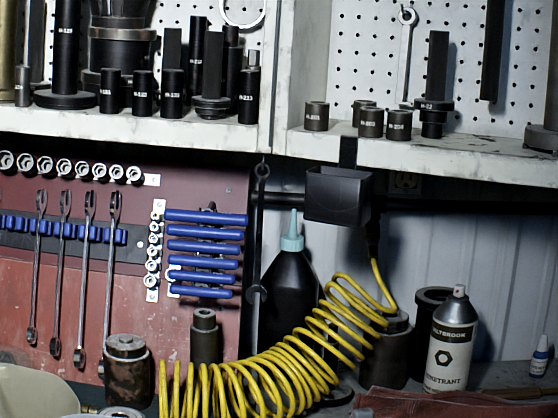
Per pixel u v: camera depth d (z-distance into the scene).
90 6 1.107
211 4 1.192
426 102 0.988
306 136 1.000
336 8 1.129
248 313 1.264
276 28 1.006
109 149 1.242
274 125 1.016
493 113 1.050
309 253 1.258
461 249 1.260
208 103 1.029
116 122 1.015
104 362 0.998
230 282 1.034
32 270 1.113
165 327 1.095
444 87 1.002
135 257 1.124
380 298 1.261
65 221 1.119
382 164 0.964
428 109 0.987
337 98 1.133
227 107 1.045
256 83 1.029
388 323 1.069
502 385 1.143
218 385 0.930
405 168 0.953
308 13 1.048
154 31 1.126
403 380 1.135
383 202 1.198
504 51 1.042
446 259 1.260
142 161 1.177
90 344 1.080
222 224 1.061
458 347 1.023
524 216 1.257
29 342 1.046
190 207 1.157
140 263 1.122
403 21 1.067
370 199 0.956
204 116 1.045
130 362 0.985
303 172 1.250
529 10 1.027
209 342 1.014
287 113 1.009
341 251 1.258
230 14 1.193
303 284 1.138
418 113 1.089
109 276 1.082
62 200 1.104
